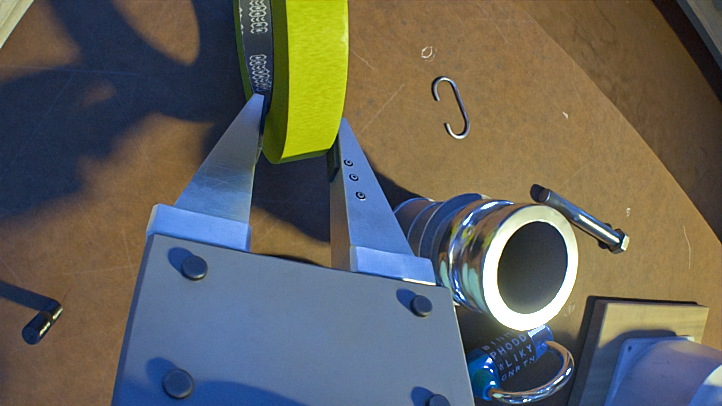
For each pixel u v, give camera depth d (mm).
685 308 383
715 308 436
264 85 214
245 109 170
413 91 278
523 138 311
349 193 159
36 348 207
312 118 154
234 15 232
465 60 290
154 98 225
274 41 149
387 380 101
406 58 275
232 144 153
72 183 212
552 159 322
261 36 220
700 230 409
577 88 328
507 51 302
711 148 1870
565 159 327
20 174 201
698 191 1836
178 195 233
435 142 286
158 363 83
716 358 312
